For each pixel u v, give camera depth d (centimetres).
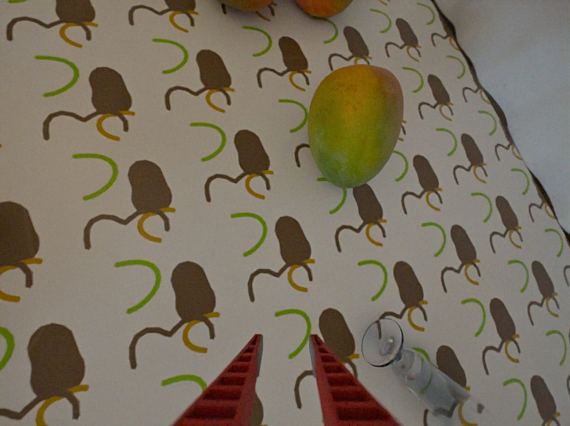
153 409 22.4
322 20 39.2
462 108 44.0
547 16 36.8
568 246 43.8
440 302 33.6
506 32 41.8
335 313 29.1
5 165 23.3
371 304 30.7
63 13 28.0
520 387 34.2
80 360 21.7
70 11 28.3
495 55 44.1
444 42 46.9
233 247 27.5
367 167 24.6
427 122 40.7
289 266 28.8
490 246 38.5
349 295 30.1
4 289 21.3
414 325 31.7
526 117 43.8
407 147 38.2
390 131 23.2
